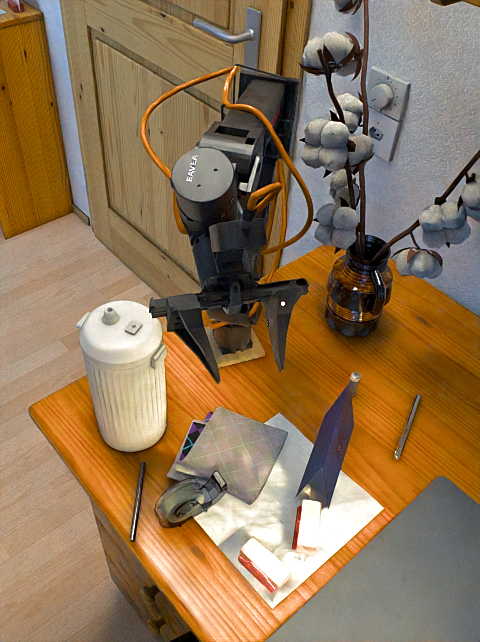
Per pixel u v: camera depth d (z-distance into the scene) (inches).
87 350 29.29
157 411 33.26
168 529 31.64
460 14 36.09
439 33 37.70
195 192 23.03
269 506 32.79
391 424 37.00
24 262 90.16
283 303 24.56
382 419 37.23
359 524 32.30
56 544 60.67
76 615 56.01
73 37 71.52
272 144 34.92
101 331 29.48
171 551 30.82
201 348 23.76
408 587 29.97
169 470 34.07
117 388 30.43
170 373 38.94
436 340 42.13
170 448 35.07
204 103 58.17
